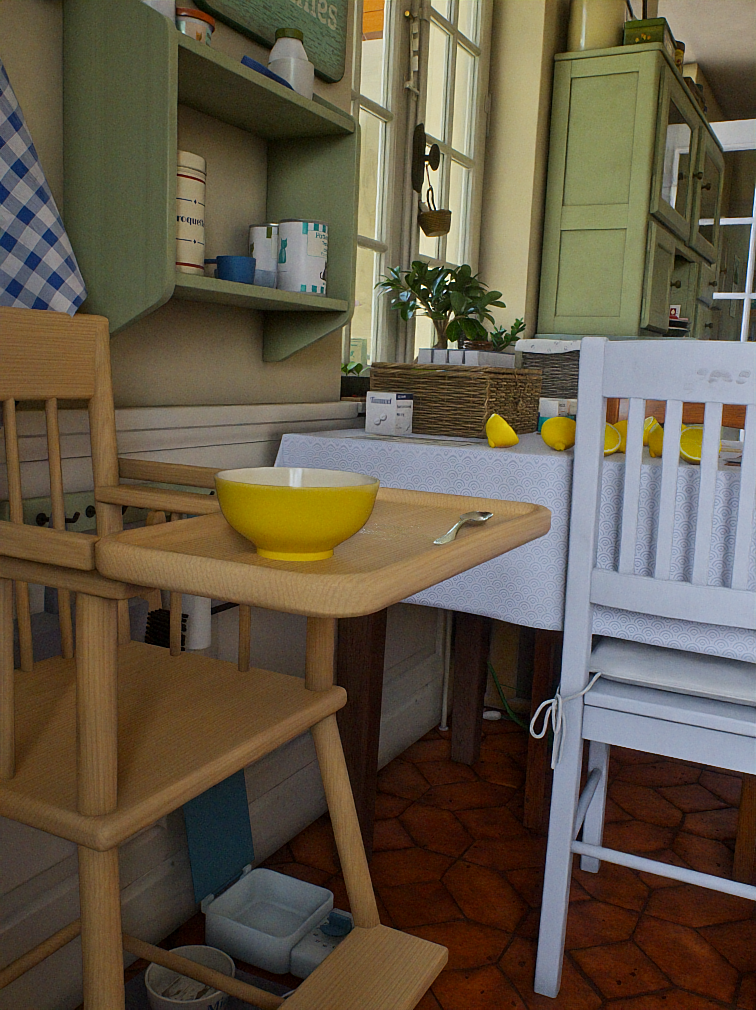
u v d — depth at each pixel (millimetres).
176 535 648
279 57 1402
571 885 1633
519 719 2280
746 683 1263
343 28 1630
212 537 667
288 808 1726
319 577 505
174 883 1438
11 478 901
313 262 1377
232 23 1368
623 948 1459
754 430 1123
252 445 1512
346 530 592
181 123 1314
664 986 1372
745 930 1522
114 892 645
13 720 686
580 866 1689
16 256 955
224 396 1468
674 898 1607
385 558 620
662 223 2778
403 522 769
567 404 1989
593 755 1652
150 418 1265
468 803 1928
